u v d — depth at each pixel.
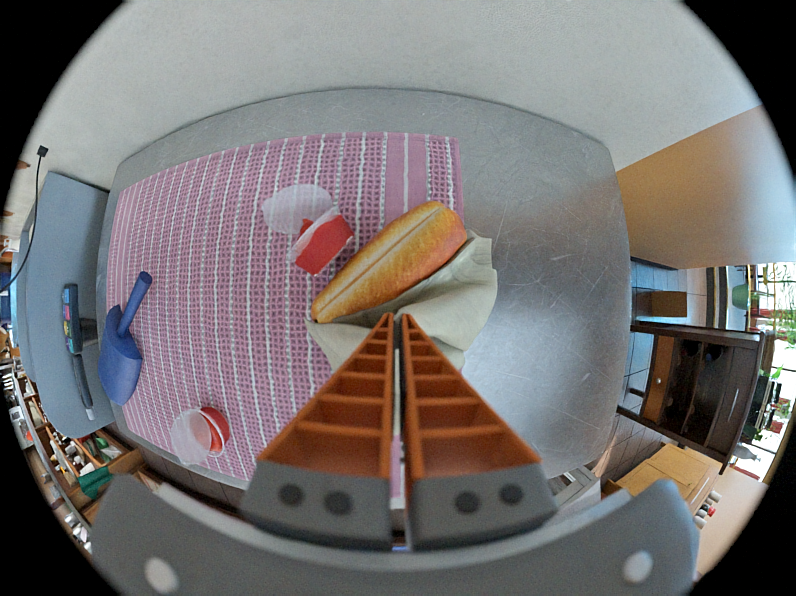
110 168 0.181
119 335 0.166
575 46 0.108
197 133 0.203
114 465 0.538
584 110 0.206
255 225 0.215
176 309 0.207
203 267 0.210
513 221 0.240
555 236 0.245
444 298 0.156
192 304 0.209
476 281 0.226
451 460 0.050
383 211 0.225
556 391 0.249
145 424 0.199
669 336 0.694
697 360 0.645
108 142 0.121
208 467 0.211
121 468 0.596
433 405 0.057
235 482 0.218
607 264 0.253
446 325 0.144
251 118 0.211
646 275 1.176
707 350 0.492
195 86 0.142
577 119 0.231
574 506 0.327
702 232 0.398
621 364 0.260
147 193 0.195
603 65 0.114
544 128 0.243
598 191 0.251
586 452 0.259
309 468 0.051
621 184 0.371
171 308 0.206
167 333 0.205
